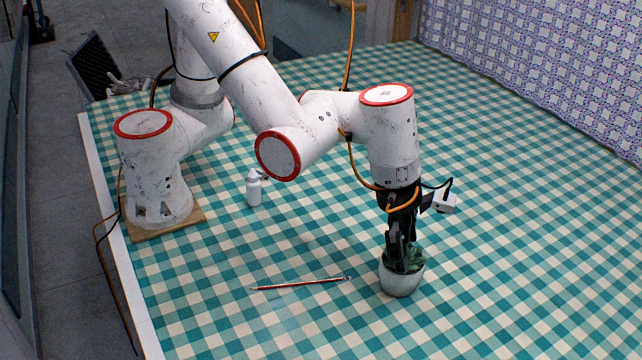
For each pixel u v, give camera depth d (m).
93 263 2.098
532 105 1.503
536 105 1.532
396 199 0.739
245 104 0.665
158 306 0.829
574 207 1.075
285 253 0.946
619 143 1.262
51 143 2.918
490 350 0.763
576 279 0.889
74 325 1.814
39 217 2.338
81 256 2.129
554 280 0.888
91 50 2.958
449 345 0.773
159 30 4.646
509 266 0.921
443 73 1.679
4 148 2.126
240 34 0.658
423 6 1.874
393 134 0.680
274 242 0.971
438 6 1.786
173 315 0.815
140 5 5.408
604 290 0.862
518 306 0.838
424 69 1.701
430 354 0.760
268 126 0.664
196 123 0.969
